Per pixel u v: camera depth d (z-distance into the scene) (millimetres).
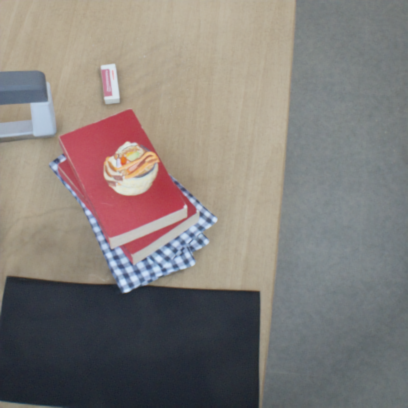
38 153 1374
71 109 1417
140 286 1237
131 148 1218
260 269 1244
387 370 1798
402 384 1777
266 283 1231
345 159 2099
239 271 1244
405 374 1789
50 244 1285
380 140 2122
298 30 2327
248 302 1214
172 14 1515
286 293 1917
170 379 1158
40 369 1176
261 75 1433
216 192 1318
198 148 1363
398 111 2166
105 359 1180
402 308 1876
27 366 1179
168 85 1432
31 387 1162
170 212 1210
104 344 1192
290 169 2093
